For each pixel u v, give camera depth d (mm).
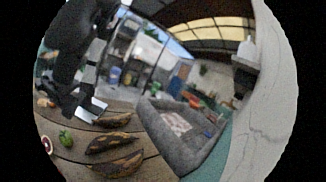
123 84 3115
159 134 468
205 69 2944
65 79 61
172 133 429
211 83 3017
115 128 319
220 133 667
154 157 272
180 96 4075
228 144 188
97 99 418
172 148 374
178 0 950
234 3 404
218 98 2700
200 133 771
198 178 124
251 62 235
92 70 247
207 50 2647
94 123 265
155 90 3650
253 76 270
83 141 157
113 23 196
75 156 82
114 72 2466
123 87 2843
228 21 922
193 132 751
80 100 103
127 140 269
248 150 54
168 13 1491
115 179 112
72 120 182
